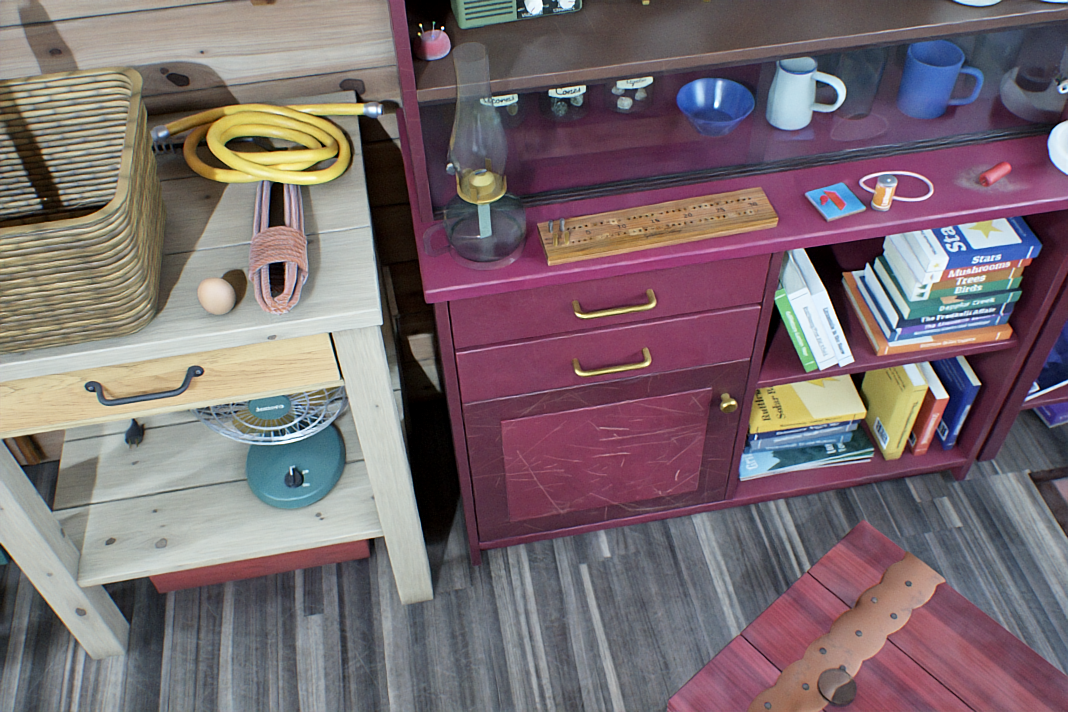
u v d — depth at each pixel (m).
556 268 1.393
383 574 1.943
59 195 1.393
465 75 1.322
